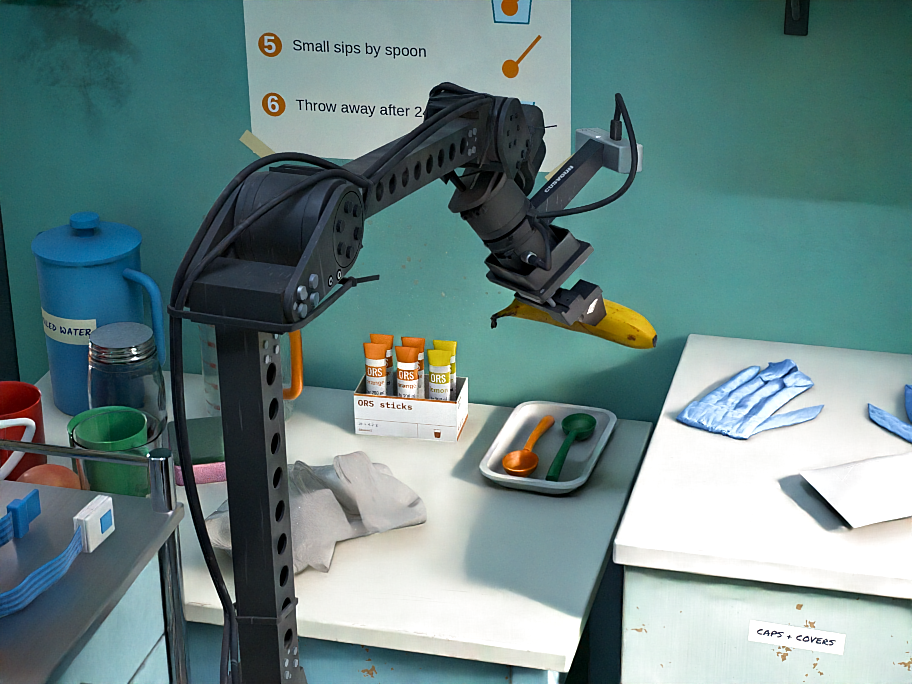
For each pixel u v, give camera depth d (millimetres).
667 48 2021
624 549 1740
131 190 2247
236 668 1388
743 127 2035
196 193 2227
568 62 2053
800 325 2109
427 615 1834
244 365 1323
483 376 2231
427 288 2203
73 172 2256
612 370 2188
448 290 2198
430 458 2117
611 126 1819
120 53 2179
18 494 1804
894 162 2010
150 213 2253
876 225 2042
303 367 2286
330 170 1362
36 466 1946
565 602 1852
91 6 2164
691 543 1733
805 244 2070
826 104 2003
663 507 1792
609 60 2042
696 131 2050
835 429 1930
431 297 2207
